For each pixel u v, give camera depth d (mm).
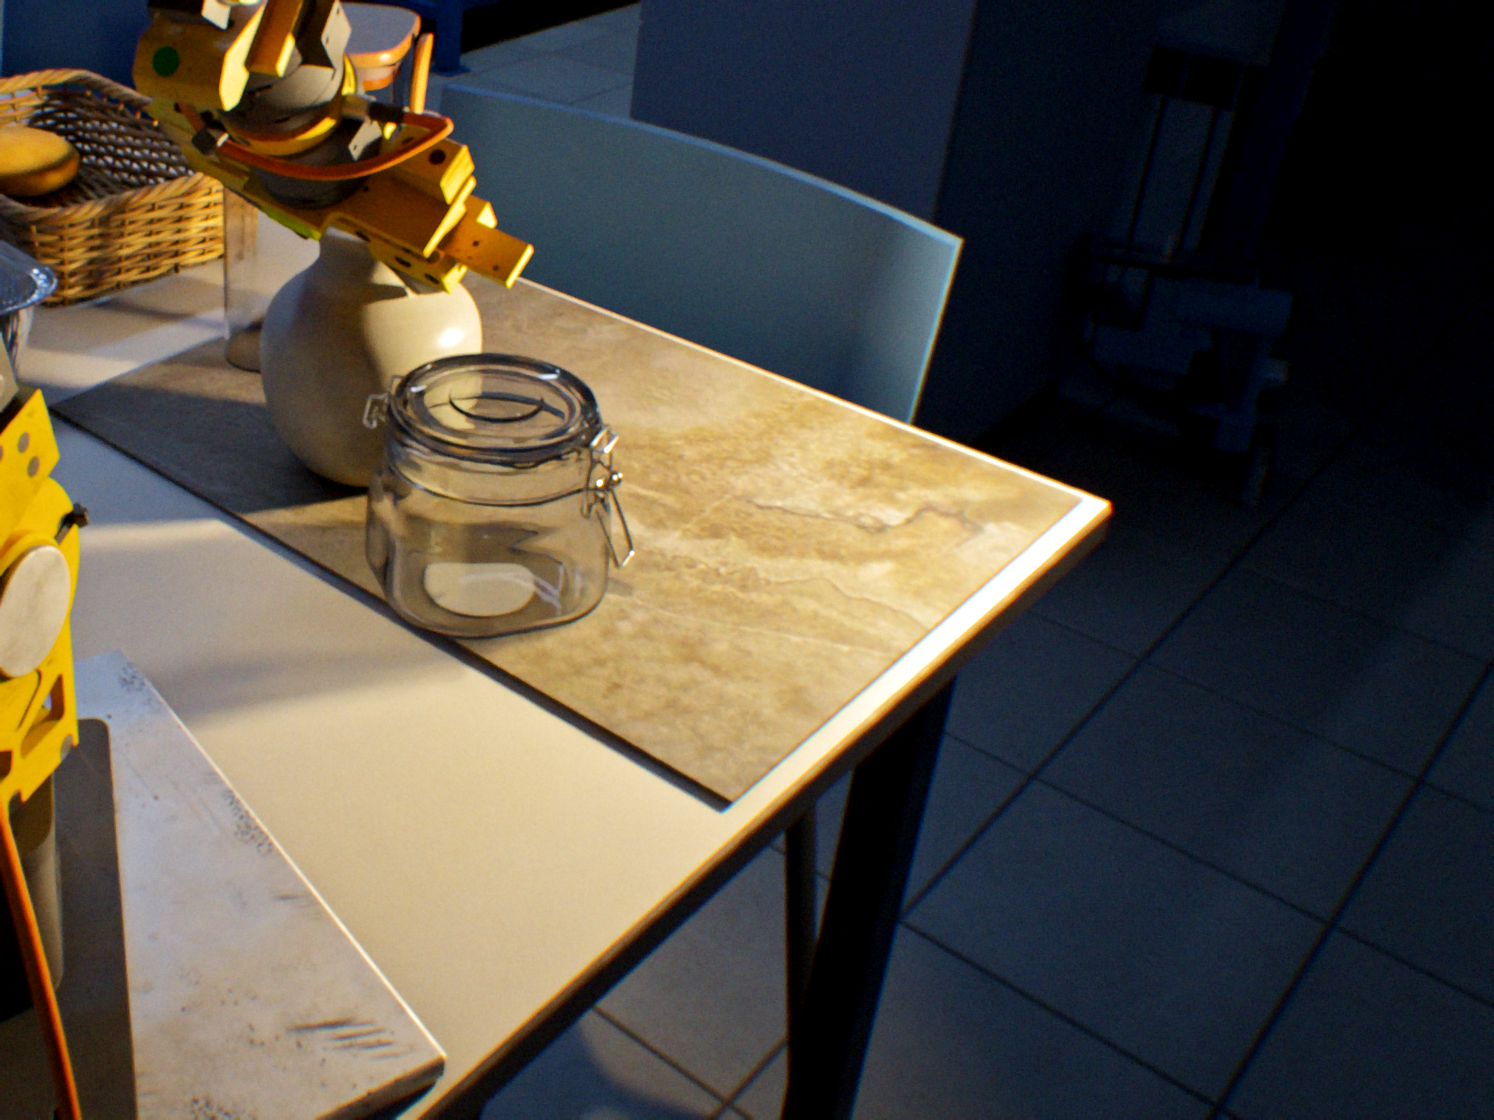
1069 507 860
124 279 1076
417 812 652
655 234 1132
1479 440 2477
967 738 1842
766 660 738
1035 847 1691
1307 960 1564
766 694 717
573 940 594
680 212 1115
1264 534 2232
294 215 727
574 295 1185
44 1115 502
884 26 1920
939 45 1880
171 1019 547
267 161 655
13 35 1548
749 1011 1497
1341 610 2076
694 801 661
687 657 739
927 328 968
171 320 1050
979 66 1899
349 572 795
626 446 909
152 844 619
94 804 623
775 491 869
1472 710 1902
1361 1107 1416
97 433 911
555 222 1182
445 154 698
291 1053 536
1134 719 1877
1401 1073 1449
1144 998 1518
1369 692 1929
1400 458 2424
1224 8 2621
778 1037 1471
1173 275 2294
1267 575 2144
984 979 1535
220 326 1043
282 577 796
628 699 712
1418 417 2539
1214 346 2309
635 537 827
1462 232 3227
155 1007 551
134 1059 532
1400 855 1690
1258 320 2249
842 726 704
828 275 1031
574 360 1001
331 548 813
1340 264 3073
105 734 659
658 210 1126
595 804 658
